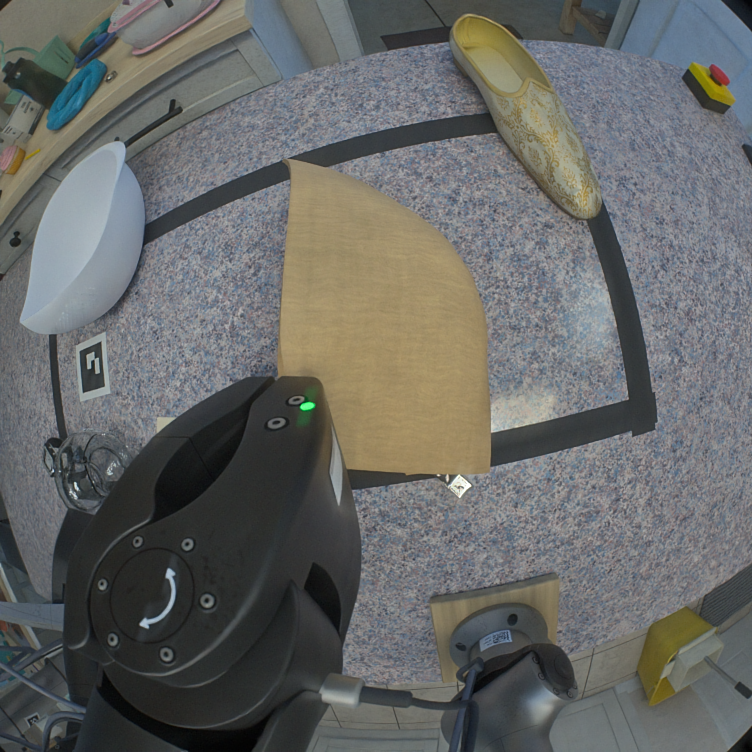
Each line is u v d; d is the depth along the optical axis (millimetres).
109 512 81
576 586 292
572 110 284
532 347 304
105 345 401
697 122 238
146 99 356
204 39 271
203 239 368
